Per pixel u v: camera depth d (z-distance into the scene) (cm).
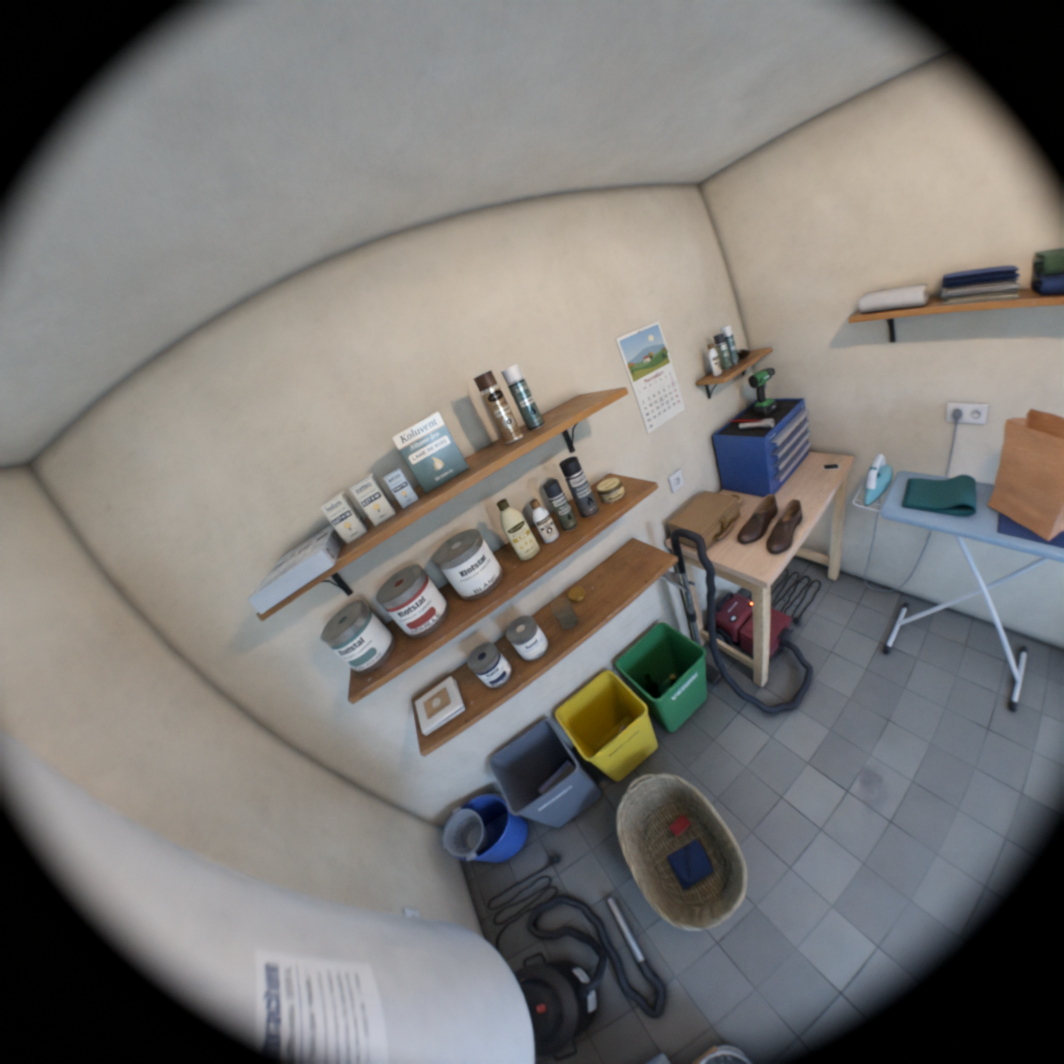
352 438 83.9
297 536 82.0
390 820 104.9
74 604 43.1
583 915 83.8
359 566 91.7
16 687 22.6
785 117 63.3
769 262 115.8
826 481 125.0
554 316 102.0
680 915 68.0
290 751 87.7
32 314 20.3
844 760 90.5
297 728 90.3
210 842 41.7
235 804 55.2
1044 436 41.9
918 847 50.5
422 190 61.5
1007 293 42.5
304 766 88.4
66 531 47.6
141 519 60.1
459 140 49.2
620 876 93.4
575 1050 36.4
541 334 101.5
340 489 85.2
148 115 13.9
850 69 36.7
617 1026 44.8
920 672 96.3
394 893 74.4
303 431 77.6
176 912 12.1
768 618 116.5
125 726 41.5
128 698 46.2
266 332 67.4
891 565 132.4
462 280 86.8
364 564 92.3
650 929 71.8
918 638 107.7
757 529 119.5
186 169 23.6
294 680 87.8
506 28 25.8
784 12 23.4
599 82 42.5
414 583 81.0
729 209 114.0
